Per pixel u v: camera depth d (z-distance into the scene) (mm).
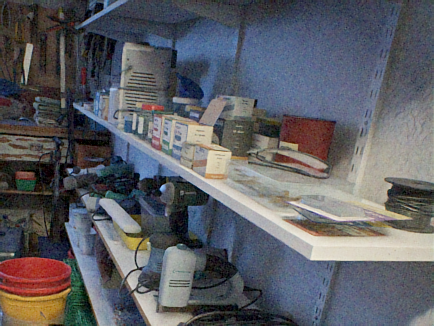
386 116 822
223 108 1064
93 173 2285
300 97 1067
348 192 897
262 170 1043
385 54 809
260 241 1239
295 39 1086
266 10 1210
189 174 931
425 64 745
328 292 957
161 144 1174
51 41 3333
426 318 743
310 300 1031
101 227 1738
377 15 843
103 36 2634
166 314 1137
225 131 1044
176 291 1106
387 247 576
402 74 789
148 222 1793
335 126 952
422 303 750
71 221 2765
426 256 597
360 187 884
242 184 865
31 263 2089
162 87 1542
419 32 756
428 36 739
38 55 3345
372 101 838
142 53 1512
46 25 3289
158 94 1550
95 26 2280
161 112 1237
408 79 777
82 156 2923
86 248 2361
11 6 3196
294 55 1090
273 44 1178
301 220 635
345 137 923
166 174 1993
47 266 2095
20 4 3205
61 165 3685
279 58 1151
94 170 2519
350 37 910
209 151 866
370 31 859
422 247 591
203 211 1608
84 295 2236
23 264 2075
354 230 631
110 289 2022
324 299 966
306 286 1045
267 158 1031
